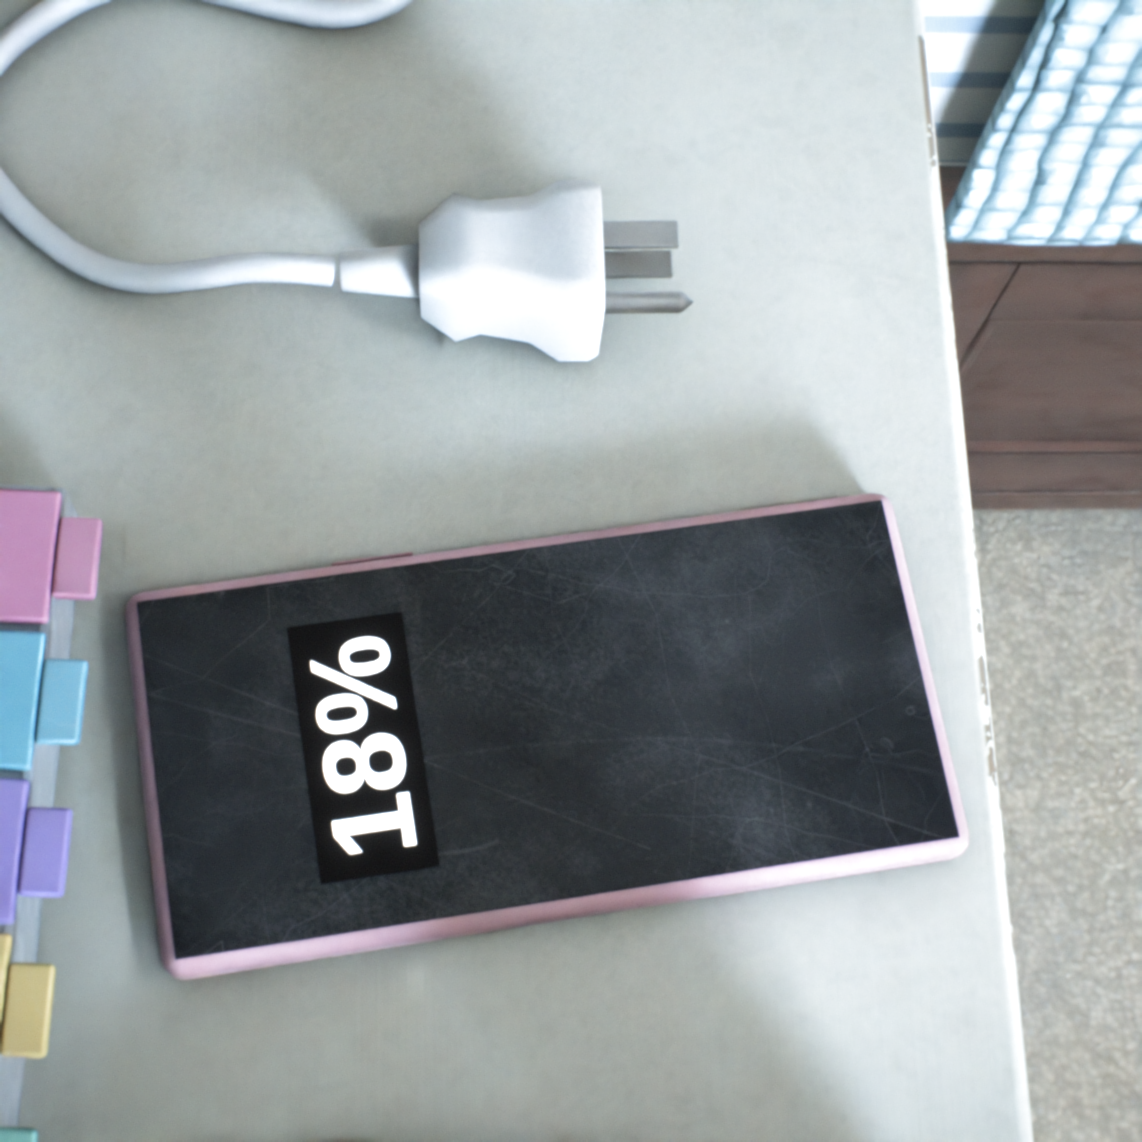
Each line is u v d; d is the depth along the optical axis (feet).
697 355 1.371
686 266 1.392
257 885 1.204
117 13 1.428
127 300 1.357
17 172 1.383
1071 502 3.365
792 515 1.302
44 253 1.365
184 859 1.207
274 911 1.200
